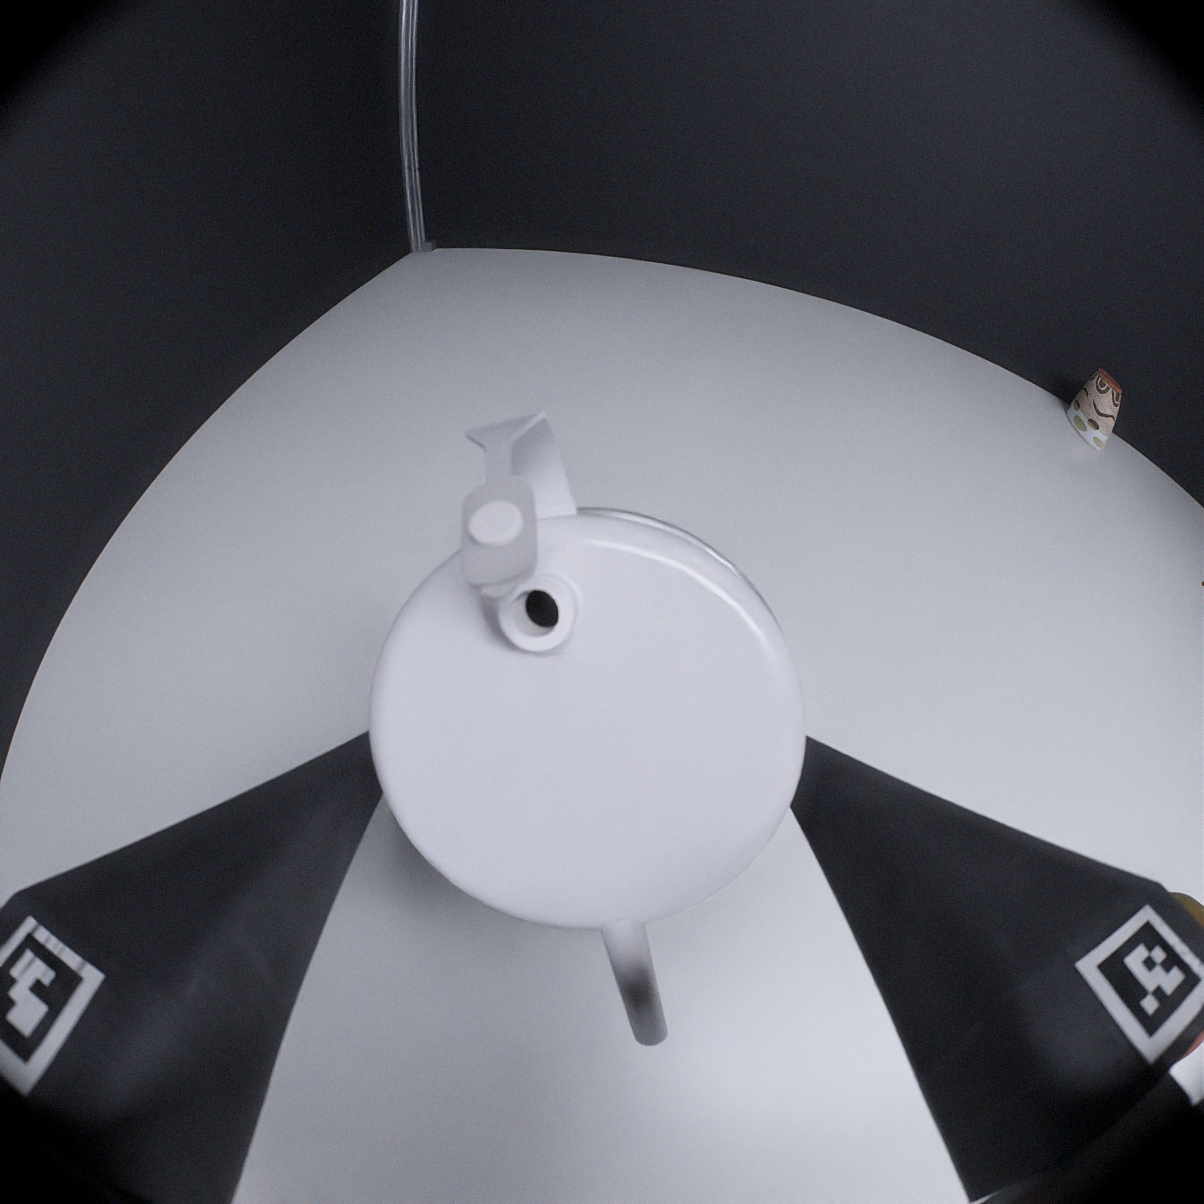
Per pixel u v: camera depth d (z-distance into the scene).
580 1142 0.140
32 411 0.187
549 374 0.444
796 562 0.331
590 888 0.079
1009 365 0.585
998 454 0.440
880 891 0.056
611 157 0.523
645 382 0.443
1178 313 0.313
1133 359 0.444
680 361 0.470
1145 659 0.299
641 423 0.406
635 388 0.436
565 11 0.326
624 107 0.456
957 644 0.301
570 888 0.079
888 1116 0.134
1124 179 0.218
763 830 0.077
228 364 0.415
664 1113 0.151
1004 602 0.324
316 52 0.251
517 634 0.068
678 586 0.074
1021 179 0.341
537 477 0.085
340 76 0.317
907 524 0.361
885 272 0.557
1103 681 0.286
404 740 0.078
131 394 0.300
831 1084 0.154
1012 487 0.410
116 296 0.233
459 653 0.077
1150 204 0.215
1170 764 0.236
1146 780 0.232
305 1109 0.128
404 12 0.300
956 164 0.378
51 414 0.211
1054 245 0.393
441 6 0.307
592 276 0.595
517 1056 0.167
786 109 0.408
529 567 0.051
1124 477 0.482
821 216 0.524
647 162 0.521
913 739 0.262
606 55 0.389
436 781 0.079
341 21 0.237
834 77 0.343
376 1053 0.159
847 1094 0.149
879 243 0.526
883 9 0.211
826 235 0.544
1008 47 0.167
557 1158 0.133
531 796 0.078
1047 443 0.479
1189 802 0.209
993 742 0.260
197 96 0.166
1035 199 0.353
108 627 0.271
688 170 0.519
